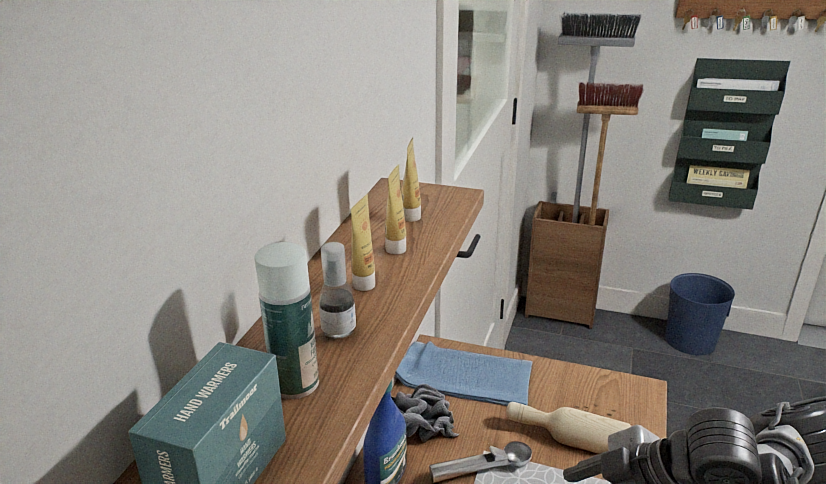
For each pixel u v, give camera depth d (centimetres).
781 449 94.8
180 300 73.9
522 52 243.5
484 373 156.2
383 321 89.2
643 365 300.6
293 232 96.7
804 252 295.5
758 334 317.1
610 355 306.3
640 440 90.9
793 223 291.3
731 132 281.2
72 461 62.7
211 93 74.0
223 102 76.3
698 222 302.8
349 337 86.5
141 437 58.6
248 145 82.3
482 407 148.3
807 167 279.9
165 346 72.7
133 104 63.2
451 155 176.0
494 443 139.7
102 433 65.8
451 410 147.7
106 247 62.4
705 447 81.5
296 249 71.8
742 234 299.6
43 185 55.1
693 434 84.2
